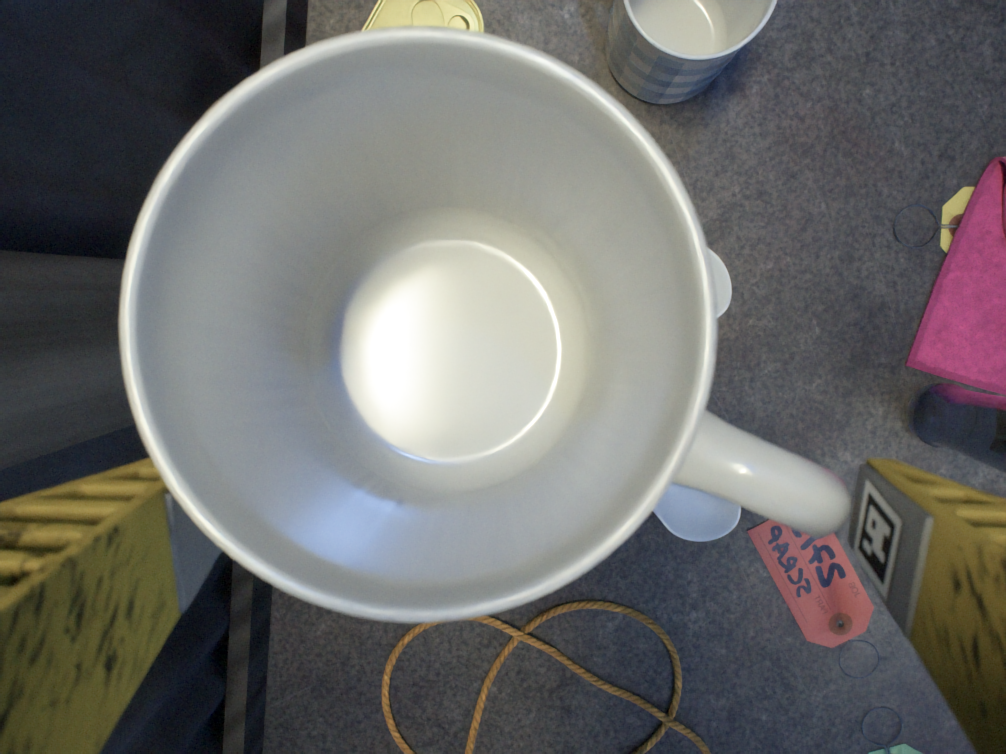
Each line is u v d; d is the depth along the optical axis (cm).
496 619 53.7
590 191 13.3
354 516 14.5
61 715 8.6
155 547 10.7
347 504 15.1
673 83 44.6
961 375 51.0
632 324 14.4
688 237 10.5
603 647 54.1
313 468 15.9
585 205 14.1
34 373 28.5
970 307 50.5
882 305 50.9
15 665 7.8
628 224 12.5
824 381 51.6
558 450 18.6
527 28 50.0
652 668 54.1
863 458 52.0
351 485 16.9
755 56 49.6
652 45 39.8
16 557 8.8
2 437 28.0
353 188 16.0
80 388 31.7
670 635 53.8
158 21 57.6
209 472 11.0
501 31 50.1
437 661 54.7
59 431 31.8
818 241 50.7
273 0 77.5
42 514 10.3
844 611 53.0
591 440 15.7
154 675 69.0
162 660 71.0
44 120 46.7
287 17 78.1
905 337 51.1
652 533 53.1
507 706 54.8
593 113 10.6
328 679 55.2
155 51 59.1
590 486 12.9
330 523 13.2
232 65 72.2
